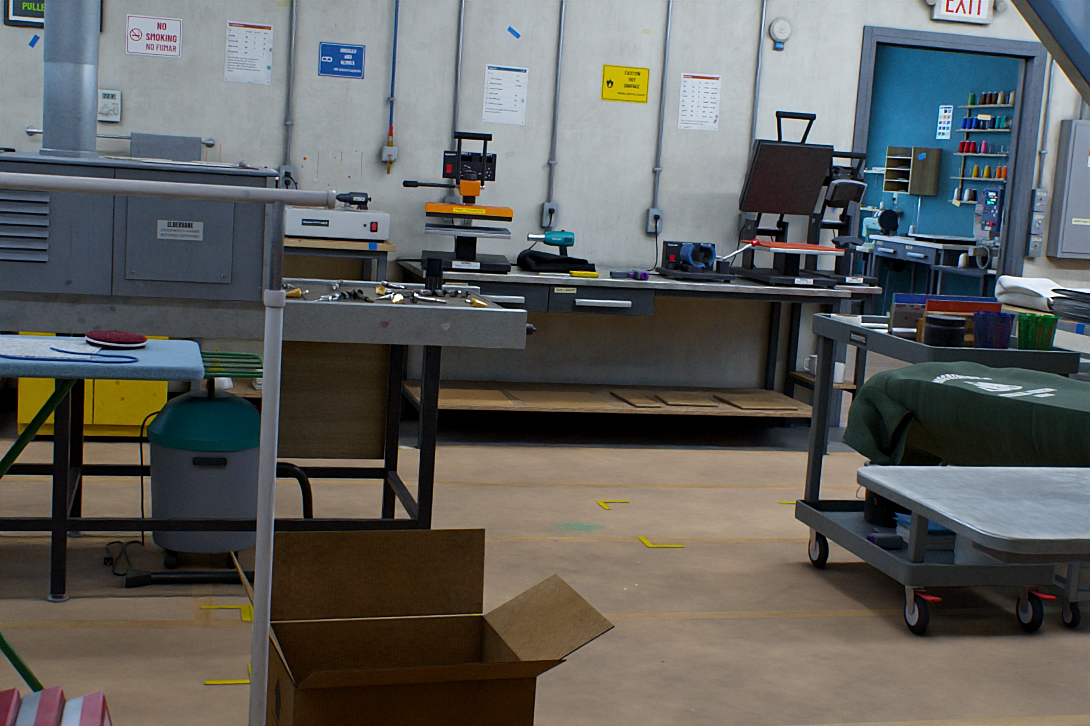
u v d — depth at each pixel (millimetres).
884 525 4840
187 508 4359
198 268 3961
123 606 4046
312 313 4103
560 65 7105
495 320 4235
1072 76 2208
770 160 6964
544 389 7108
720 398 7133
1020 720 3634
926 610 4224
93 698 1403
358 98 6916
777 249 6766
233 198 2314
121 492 5325
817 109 7489
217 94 6757
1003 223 7982
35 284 3870
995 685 3880
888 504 4824
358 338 4145
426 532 3350
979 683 3887
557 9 7084
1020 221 7856
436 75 6990
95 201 3875
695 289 6644
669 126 7310
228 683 3521
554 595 3327
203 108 6751
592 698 3589
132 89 6663
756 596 4551
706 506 5727
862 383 7269
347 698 2900
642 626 4178
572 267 6740
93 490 5326
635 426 7388
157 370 2744
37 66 6550
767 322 7598
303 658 3277
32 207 3838
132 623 3910
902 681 3862
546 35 7090
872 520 4865
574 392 7076
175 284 3958
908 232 12804
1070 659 4140
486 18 7007
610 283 6541
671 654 3953
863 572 4914
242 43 6748
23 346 2848
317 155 6909
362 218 6427
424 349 6416
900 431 2999
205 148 6780
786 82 7426
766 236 7525
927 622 4226
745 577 4757
